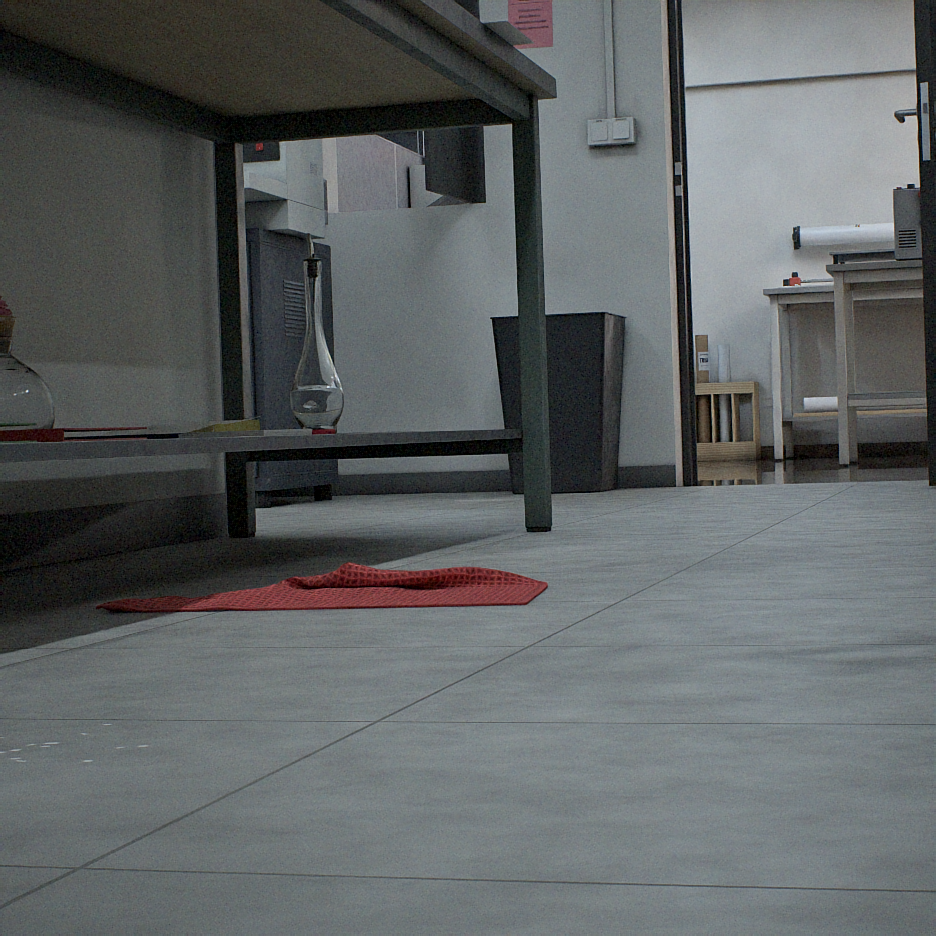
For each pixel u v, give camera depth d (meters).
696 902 0.797
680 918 0.772
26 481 3.191
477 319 6.445
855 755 1.134
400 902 0.814
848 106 10.485
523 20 6.376
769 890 0.813
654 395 6.300
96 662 1.756
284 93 3.653
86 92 3.292
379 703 1.425
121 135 3.577
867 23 10.387
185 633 1.997
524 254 3.759
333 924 0.781
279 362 5.690
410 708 1.394
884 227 10.323
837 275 8.317
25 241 3.209
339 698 1.460
